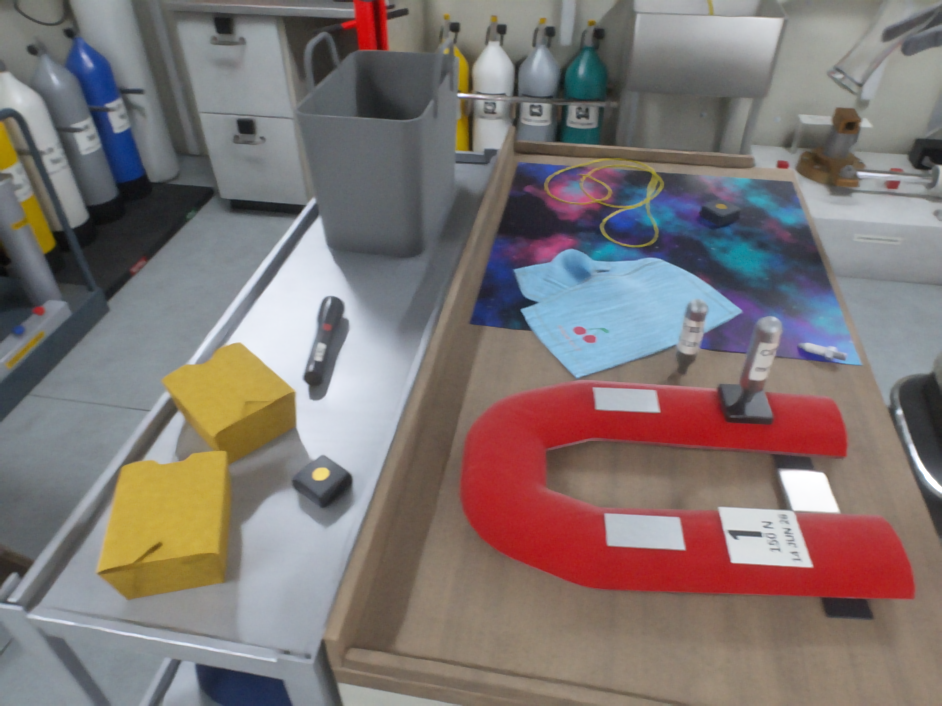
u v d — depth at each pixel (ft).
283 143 9.120
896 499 2.433
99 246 9.130
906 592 2.054
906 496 2.443
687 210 4.035
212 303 8.349
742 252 3.678
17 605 2.212
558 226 3.904
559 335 3.135
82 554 2.402
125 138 9.652
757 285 3.441
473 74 9.401
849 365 2.982
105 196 9.414
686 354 2.848
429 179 3.710
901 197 8.606
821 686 1.939
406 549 2.292
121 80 9.724
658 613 2.110
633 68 7.994
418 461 2.585
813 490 2.416
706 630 2.068
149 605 2.252
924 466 3.780
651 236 3.812
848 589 2.060
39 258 7.488
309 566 2.359
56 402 7.047
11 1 8.519
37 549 5.706
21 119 6.708
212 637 2.167
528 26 9.459
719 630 2.067
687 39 7.703
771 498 2.441
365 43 6.518
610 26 9.274
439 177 3.972
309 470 2.589
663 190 4.230
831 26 8.809
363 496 2.505
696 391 2.664
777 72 9.255
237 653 2.059
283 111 8.838
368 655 1.942
